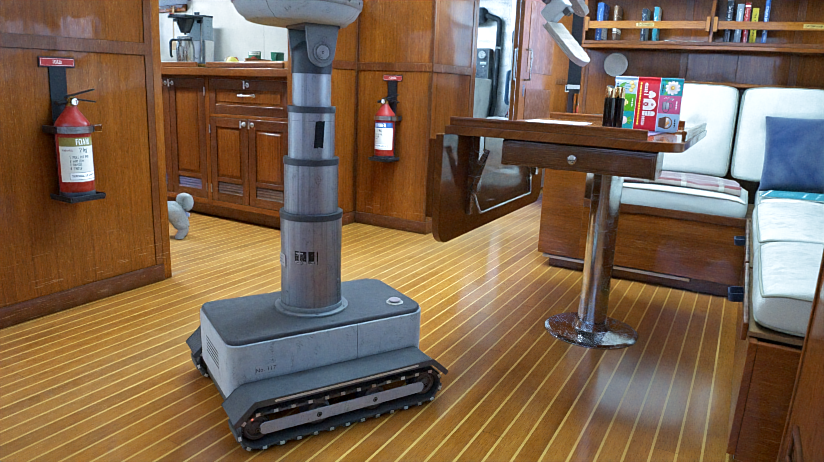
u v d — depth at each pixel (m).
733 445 1.269
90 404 1.499
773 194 2.466
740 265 2.452
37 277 2.006
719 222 2.458
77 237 2.116
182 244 3.018
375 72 3.405
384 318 1.565
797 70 2.706
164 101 3.640
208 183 3.573
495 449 1.393
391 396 1.527
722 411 1.592
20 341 1.831
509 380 1.735
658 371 1.822
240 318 1.492
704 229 2.498
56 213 2.034
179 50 3.747
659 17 2.893
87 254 2.161
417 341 1.646
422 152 3.349
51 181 2.001
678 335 2.107
